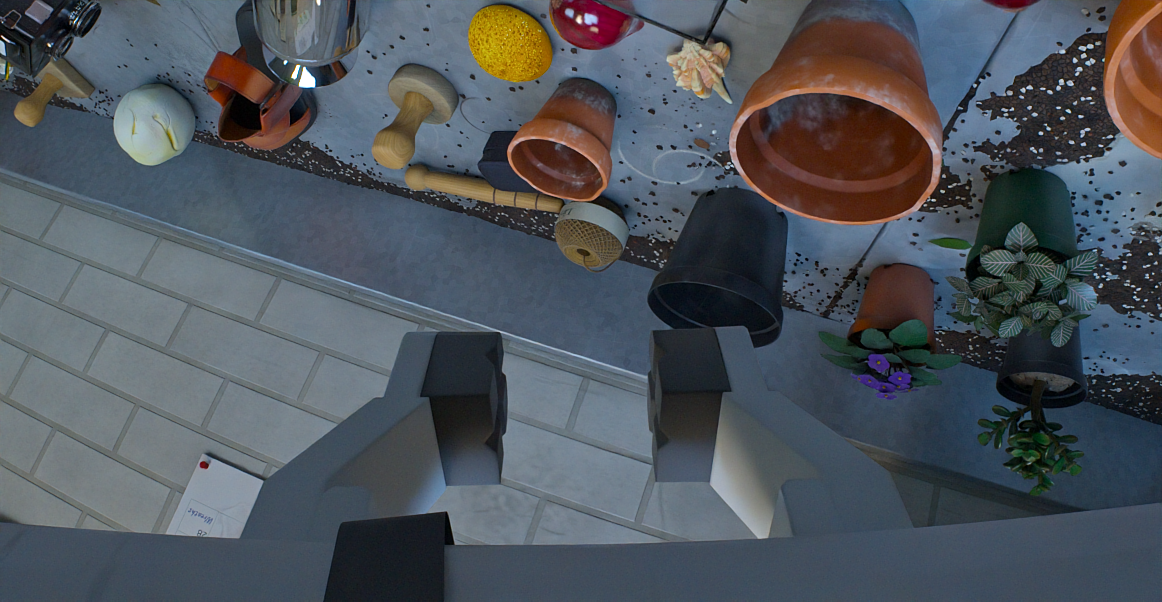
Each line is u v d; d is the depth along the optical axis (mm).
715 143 620
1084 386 607
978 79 457
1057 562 59
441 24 596
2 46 615
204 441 821
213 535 771
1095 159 470
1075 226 540
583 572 61
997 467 756
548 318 850
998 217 498
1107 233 531
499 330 846
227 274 914
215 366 861
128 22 744
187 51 765
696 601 58
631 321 845
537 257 883
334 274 883
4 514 786
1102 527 62
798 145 472
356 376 850
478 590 59
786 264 764
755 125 444
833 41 389
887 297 667
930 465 765
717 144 623
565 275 872
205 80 635
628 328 841
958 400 790
